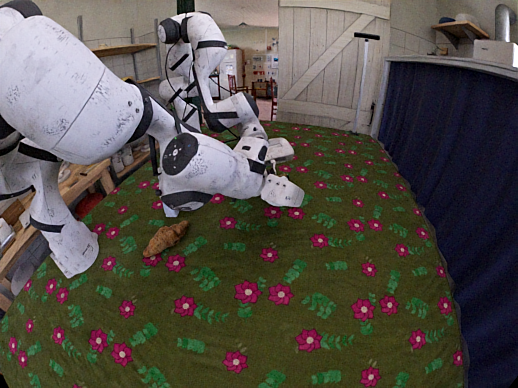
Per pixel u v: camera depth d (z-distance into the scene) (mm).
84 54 99
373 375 192
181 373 222
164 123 297
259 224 559
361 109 1378
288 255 467
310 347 272
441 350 171
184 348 268
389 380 171
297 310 344
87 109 116
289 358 257
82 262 368
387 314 298
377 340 255
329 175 774
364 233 509
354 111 1394
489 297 146
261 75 5913
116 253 443
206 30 458
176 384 200
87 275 363
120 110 154
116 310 307
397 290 341
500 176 197
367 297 345
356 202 628
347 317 315
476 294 195
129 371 198
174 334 290
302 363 246
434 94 492
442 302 270
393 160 880
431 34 831
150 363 226
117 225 533
